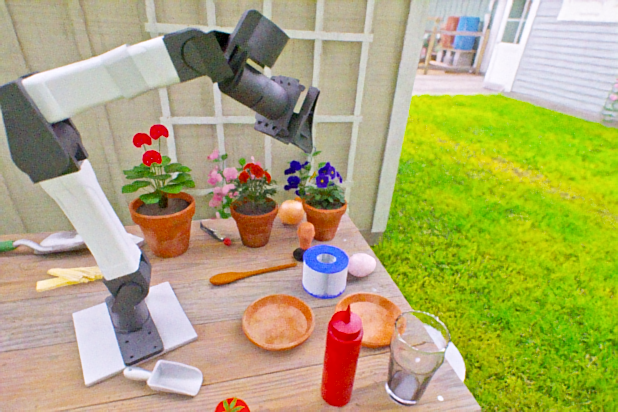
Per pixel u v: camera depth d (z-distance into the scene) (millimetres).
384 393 610
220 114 1658
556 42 6419
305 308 753
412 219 2676
